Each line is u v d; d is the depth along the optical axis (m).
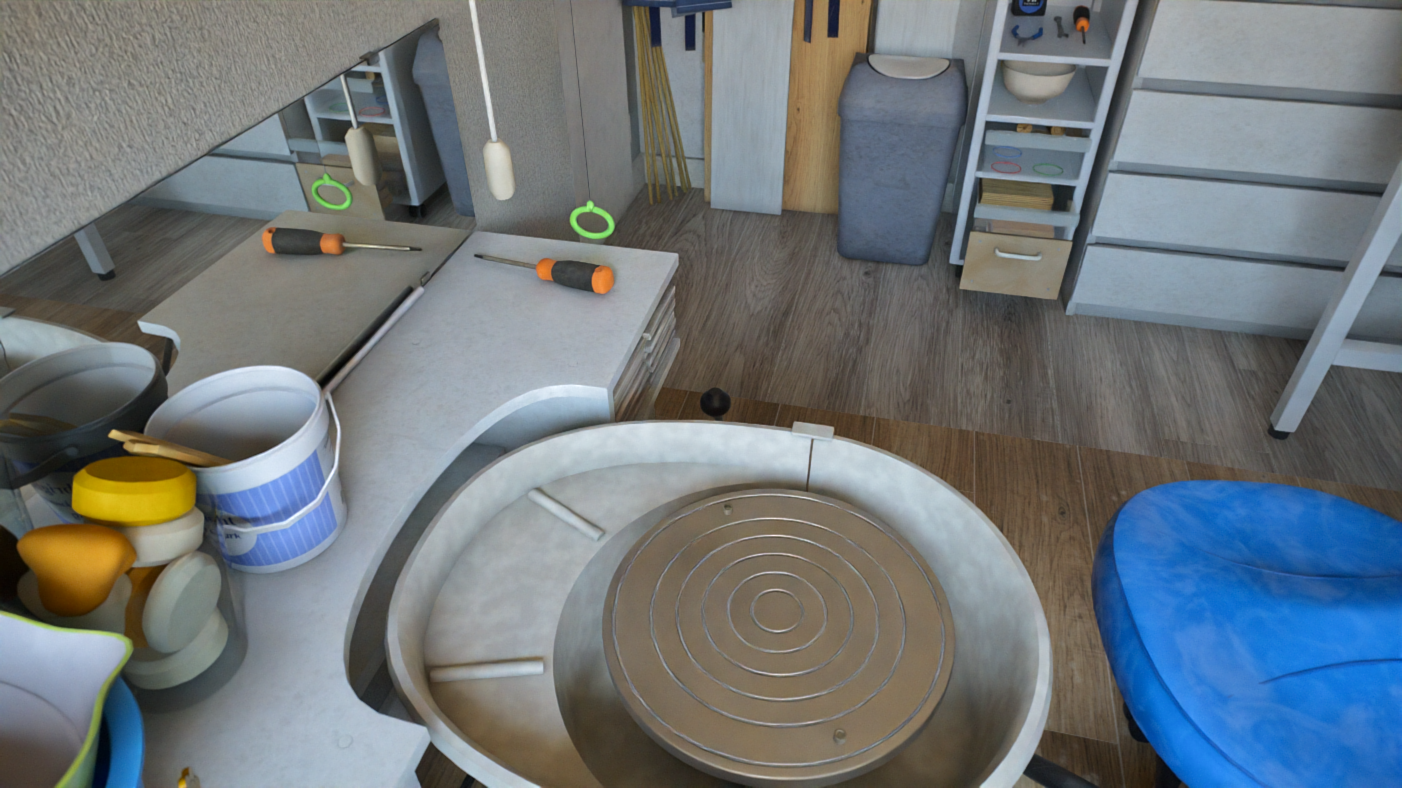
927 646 0.727
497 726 0.704
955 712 0.818
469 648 0.761
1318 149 1.688
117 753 0.458
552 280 1.089
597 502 0.902
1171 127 1.724
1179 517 0.825
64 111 0.612
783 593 0.770
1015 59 1.800
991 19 1.882
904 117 1.970
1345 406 1.776
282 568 0.731
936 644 0.728
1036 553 1.473
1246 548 0.801
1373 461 1.648
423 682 0.706
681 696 0.691
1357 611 0.721
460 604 0.796
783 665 0.713
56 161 0.611
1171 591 0.743
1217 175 1.799
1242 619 0.723
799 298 2.104
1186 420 1.744
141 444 0.611
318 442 0.697
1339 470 1.629
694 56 2.363
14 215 0.587
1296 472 1.626
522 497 0.901
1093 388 1.825
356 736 0.617
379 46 0.955
